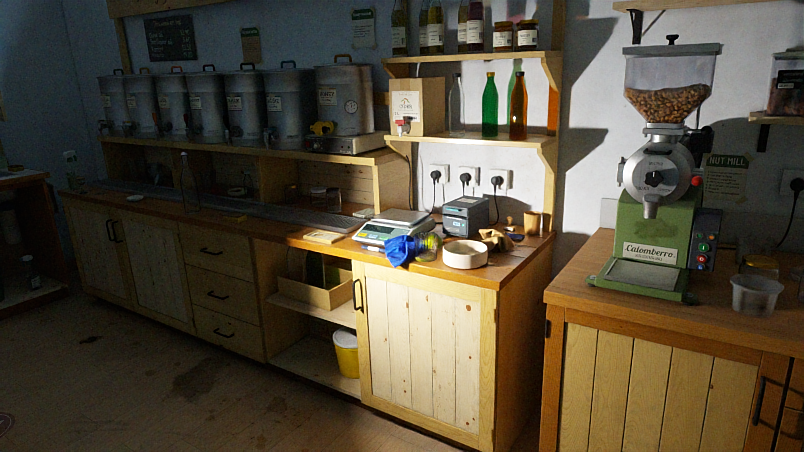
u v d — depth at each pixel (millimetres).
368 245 2057
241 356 2760
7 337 3088
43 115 3800
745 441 1333
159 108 3144
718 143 1765
